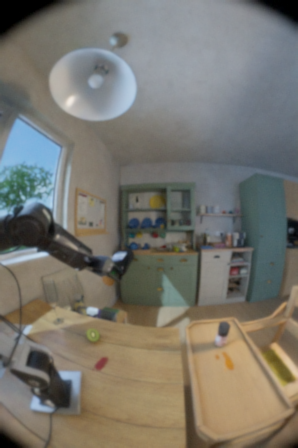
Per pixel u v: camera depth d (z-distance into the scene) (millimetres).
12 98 225
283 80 283
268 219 1445
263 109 661
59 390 117
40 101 399
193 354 321
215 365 260
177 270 1661
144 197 2090
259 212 1458
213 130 1163
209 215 1914
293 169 1514
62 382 138
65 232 191
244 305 1505
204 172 2004
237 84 508
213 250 1603
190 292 1663
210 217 2029
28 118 418
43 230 146
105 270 209
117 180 2010
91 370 235
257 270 1488
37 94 347
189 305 1689
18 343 122
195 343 373
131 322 1359
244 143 1280
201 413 116
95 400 142
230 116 890
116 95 350
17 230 120
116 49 297
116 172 1944
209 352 319
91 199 1278
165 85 640
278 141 1014
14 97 228
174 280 1678
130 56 368
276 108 580
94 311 617
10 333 236
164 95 747
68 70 171
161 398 171
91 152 1186
